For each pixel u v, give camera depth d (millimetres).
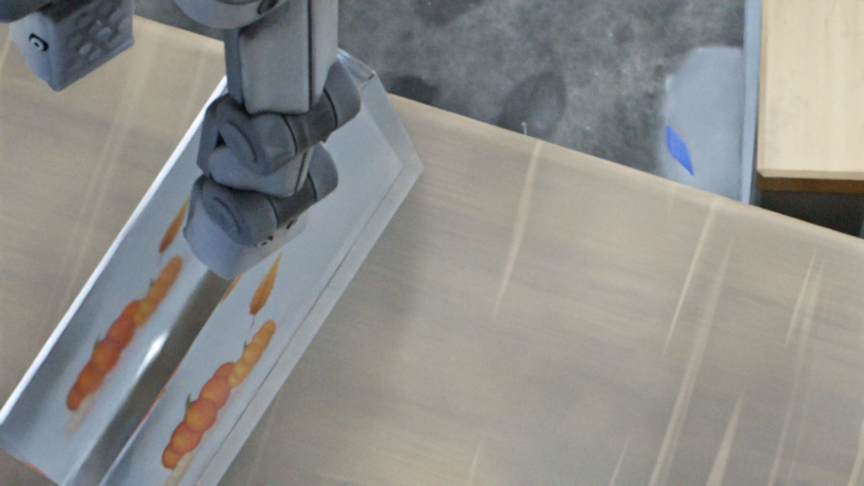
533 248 503
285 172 347
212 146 346
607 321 502
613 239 503
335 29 328
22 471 498
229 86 327
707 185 1402
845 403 499
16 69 508
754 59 1272
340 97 336
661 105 1408
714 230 504
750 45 1273
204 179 363
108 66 508
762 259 503
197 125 430
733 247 503
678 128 1406
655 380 500
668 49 1412
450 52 1412
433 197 505
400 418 499
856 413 499
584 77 1410
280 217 358
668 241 503
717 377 500
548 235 504
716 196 506
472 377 500
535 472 498
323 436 499
